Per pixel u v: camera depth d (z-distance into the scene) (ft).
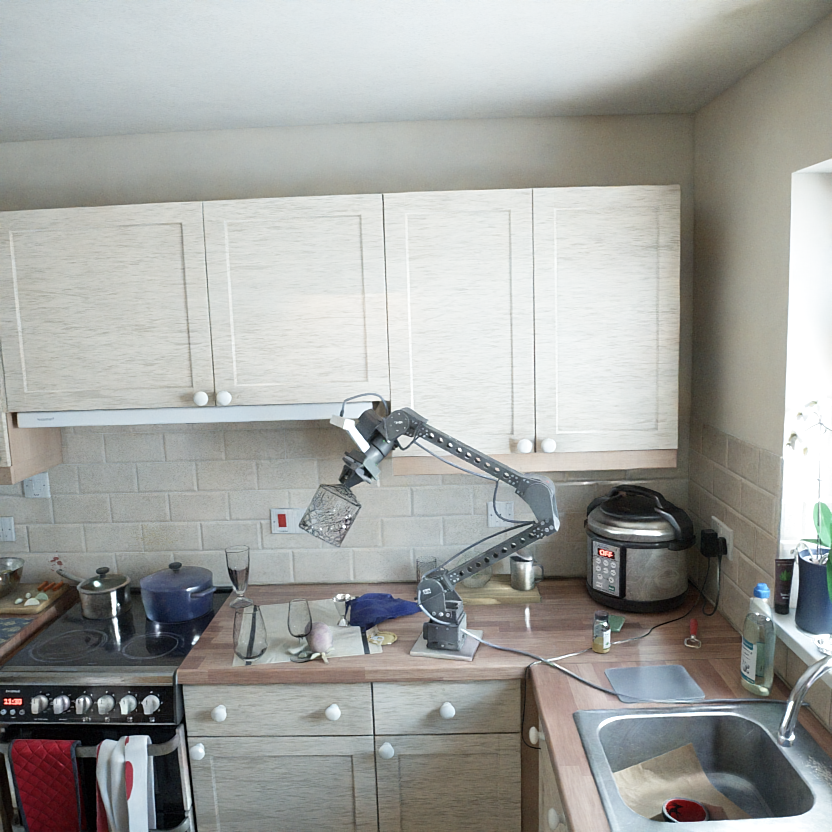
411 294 6.575
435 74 5.864
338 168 7.426
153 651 6.569
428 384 6.688
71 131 7.157
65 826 6.119
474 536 7.926
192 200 7.499
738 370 6.442
